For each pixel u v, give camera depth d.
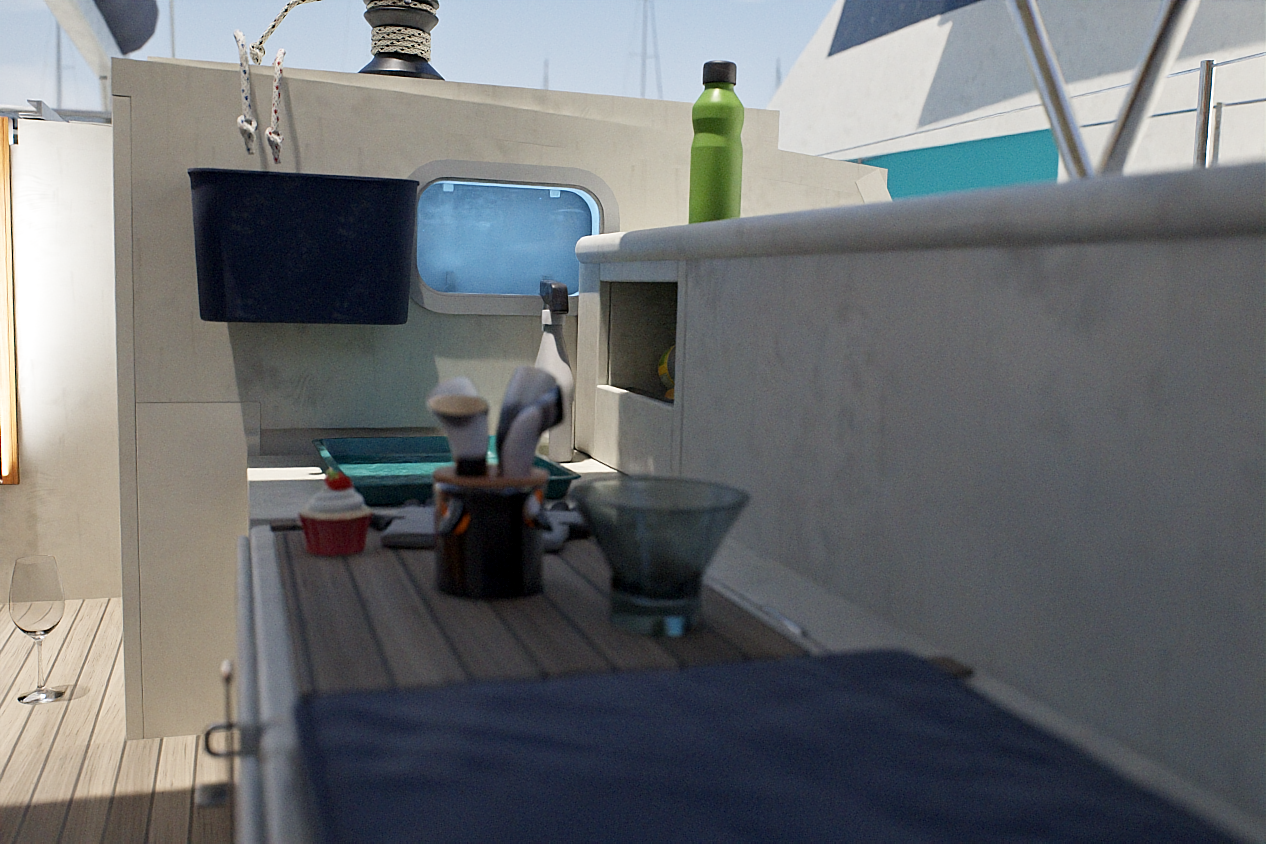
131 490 1.611
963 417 0.843
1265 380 0.592
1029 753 0.537
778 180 1.884
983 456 0.821
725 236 1.221
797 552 1.096
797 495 1.095
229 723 0.820
